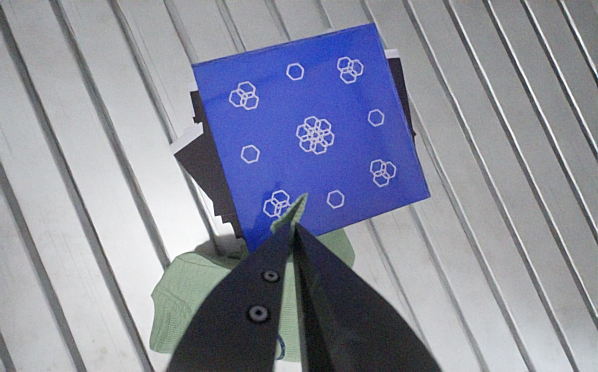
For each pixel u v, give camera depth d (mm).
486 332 293
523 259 315
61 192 251
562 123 329
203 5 284
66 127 256
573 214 320
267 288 67
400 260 287
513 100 323
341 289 72
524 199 313
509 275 302
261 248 87
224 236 266
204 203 278
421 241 292
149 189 261
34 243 255
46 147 252
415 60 310
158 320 245
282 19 294
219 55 281
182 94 273
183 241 261
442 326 287
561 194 320
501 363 292
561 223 317
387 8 311
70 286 245
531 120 324
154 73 271
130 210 257
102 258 258
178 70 274
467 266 297
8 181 257
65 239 248
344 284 75
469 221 302
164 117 280
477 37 324
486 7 336
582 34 344
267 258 82
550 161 322
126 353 246
